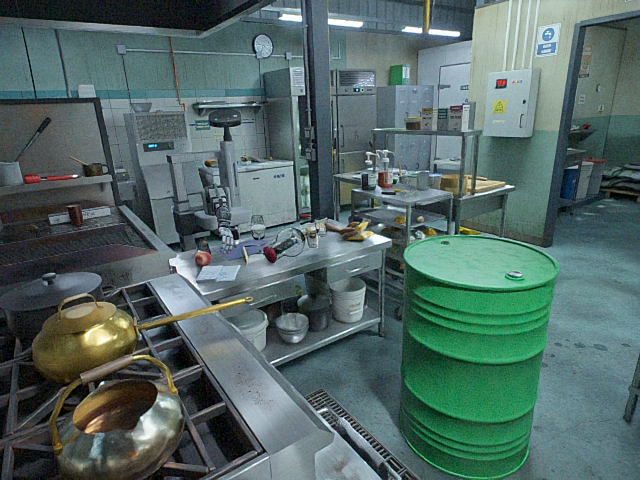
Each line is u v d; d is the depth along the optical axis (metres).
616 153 6.519
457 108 2.695
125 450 0.583
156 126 4.313
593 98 6.020
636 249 4.012
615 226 4.748
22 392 0.829
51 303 1.006
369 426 1.938
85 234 2.080
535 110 3.950
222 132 5.283
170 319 0.983
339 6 5.866
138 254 1.745
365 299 3.218
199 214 2.687
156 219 4.330
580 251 4.024
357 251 2.318
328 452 1.032
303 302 2.488
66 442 0.592
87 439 0.585
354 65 6.208
